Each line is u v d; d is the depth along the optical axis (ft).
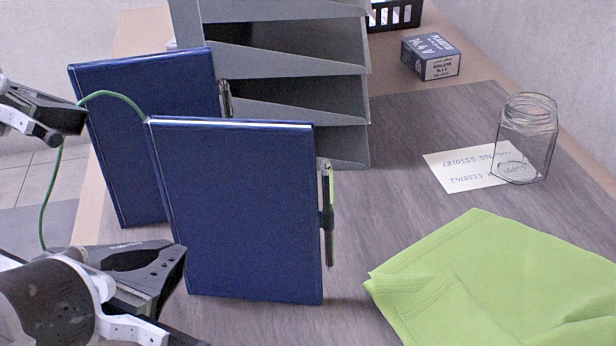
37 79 6.894
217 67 2.252
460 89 3.073
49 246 3.718
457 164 2.529
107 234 2.295
